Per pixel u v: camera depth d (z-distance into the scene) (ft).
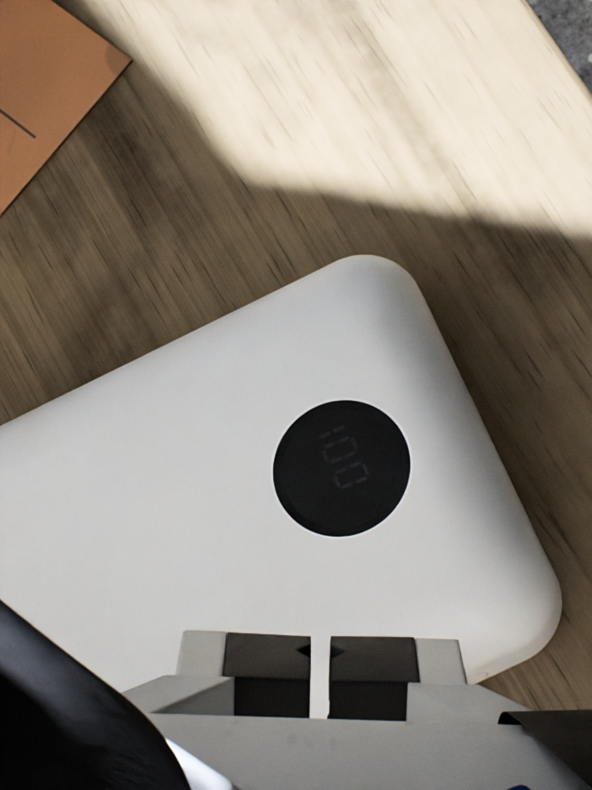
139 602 1.002
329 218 1.115
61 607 1.010
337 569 0.985
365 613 0.976
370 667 0.768
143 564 1.007
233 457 1.011
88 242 1.142
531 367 1.068
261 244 1.119
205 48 1.159
